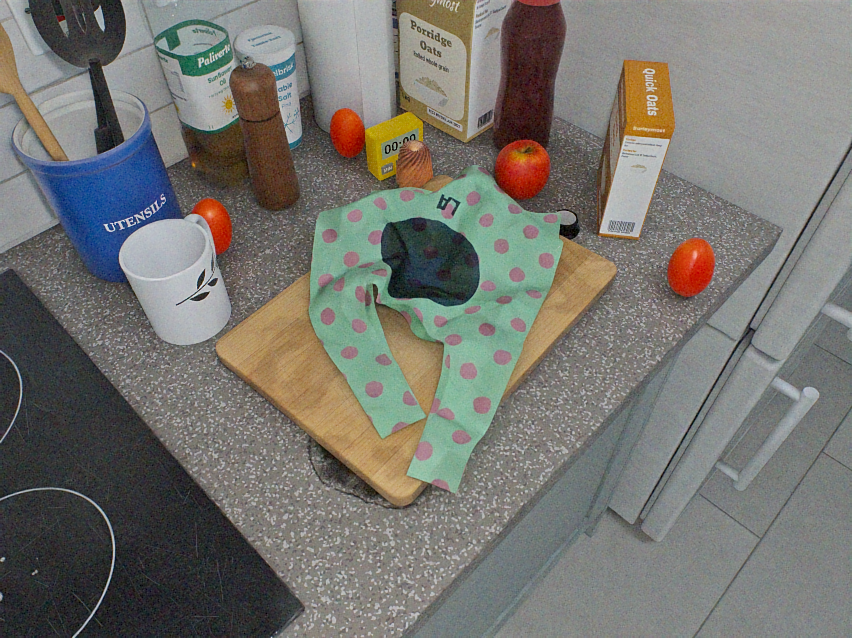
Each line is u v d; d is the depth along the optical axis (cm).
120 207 65.7
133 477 57.6
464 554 53.7
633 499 139.0
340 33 77.9
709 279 67.7
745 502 152.3
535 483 57.5
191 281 61.8
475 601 92.1
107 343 67.7
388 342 65.1
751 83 73.7
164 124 82.5
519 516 57.5
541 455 59.2
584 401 62.7
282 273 73.7
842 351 179.1
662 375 97.1
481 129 89.2
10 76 53.8
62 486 57.1
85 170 61.2
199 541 54.0
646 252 75.1
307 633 50.0
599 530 148.5
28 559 53.2
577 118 93.7
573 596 139.6
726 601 138.6
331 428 59.1
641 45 80.5
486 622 110.0
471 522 55.4
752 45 71.4
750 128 76.6
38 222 77.7
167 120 82.5
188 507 55.8
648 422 120.8
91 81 66.6
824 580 141.1
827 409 167.7
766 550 145.3
